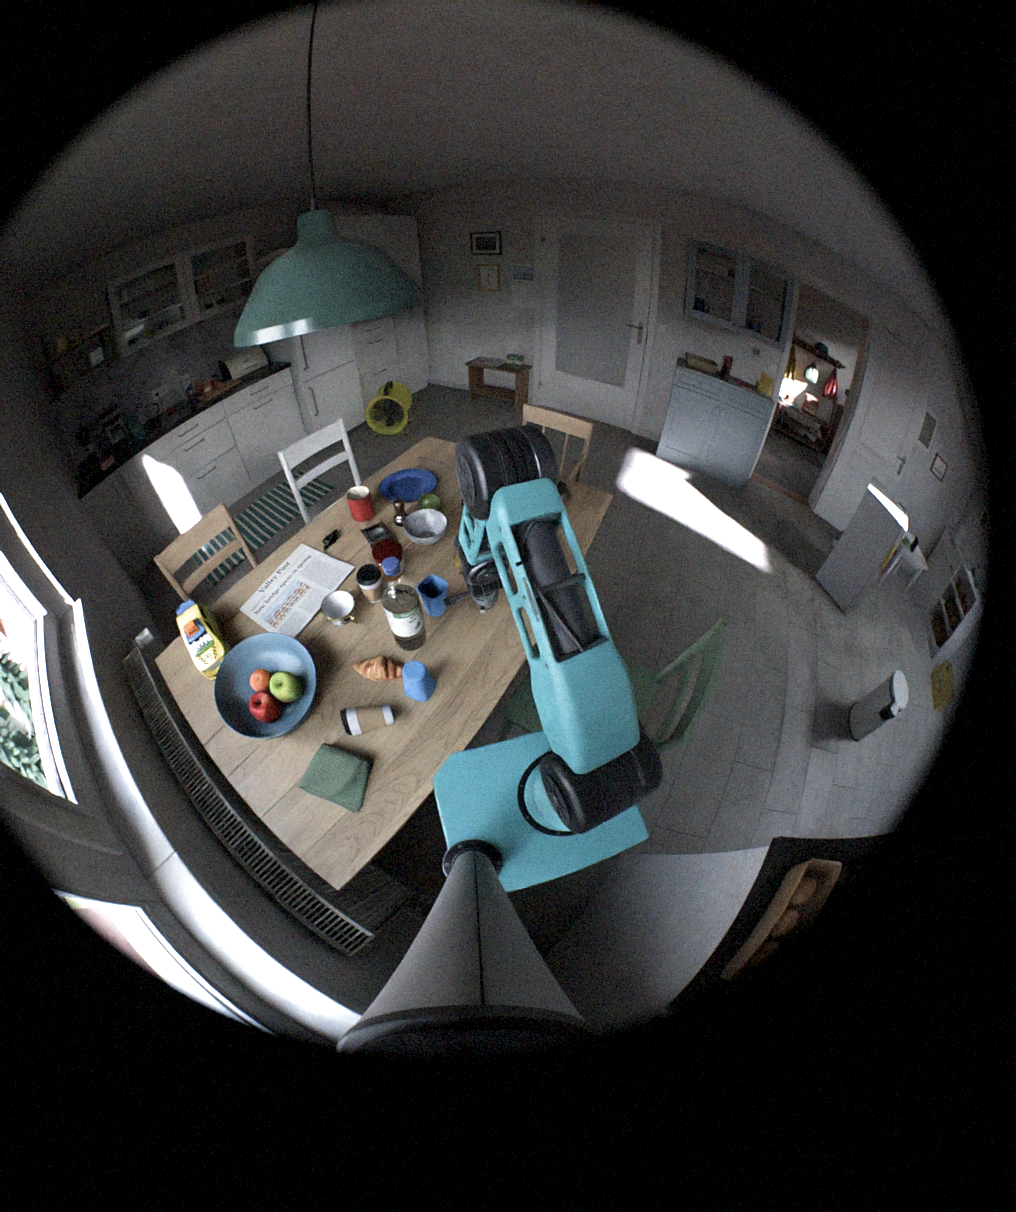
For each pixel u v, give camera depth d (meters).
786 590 1.585
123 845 0.204
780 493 2.340
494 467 0.365
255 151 0.822
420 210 2.757
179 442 1.967
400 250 2.836
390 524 1.182
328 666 0.801
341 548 1.109
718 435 2.275
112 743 0.379
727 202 1.204
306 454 1.551
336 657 0.821
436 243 2.966
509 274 2.832
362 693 0.748
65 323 1.030
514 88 0.555
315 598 0.952
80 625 0.595
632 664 1.027
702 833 0.749
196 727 0.634
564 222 2.196
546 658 0.320
